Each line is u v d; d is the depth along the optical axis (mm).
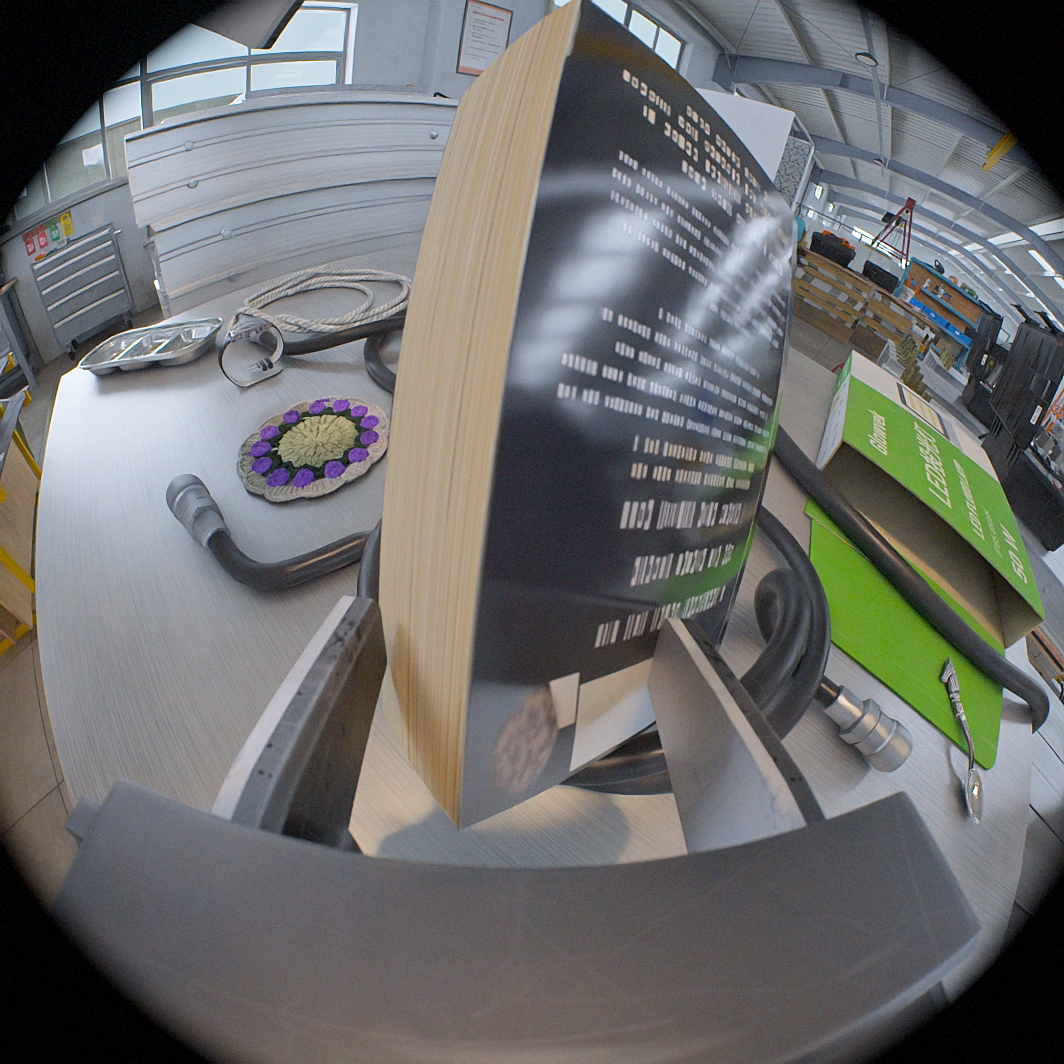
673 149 58
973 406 1460
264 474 256
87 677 140
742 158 72
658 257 64
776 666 131
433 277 71
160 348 334
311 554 206
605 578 78
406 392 81
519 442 58
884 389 434
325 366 353
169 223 371
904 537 319
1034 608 209
